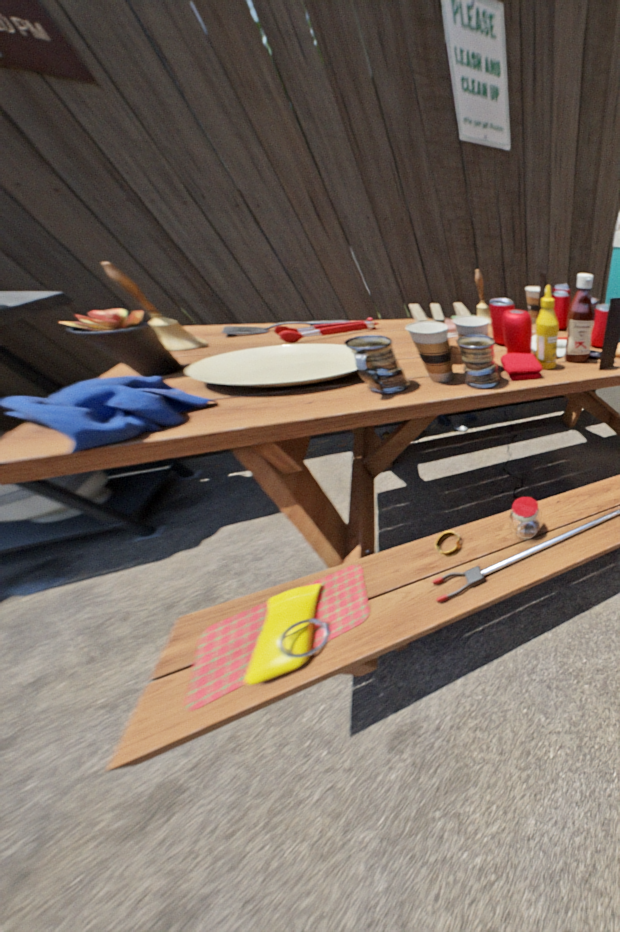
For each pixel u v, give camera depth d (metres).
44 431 0.392
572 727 0.754
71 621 0.838
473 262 1.317
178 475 1.294
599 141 1.212
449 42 0.880
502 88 0.990
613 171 1.310
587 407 1.195
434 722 0.738
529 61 0.978
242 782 0.637
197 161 0.835
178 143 0.803
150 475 1.156
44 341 0.939
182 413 0.450
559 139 1.150
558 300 0.909
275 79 0.800
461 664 0.839
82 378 1.033
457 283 1.348
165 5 0.677
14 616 0.836
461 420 1.841
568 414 1.830
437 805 0.635
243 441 0.451
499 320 0.756
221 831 0.586
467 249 1.272
